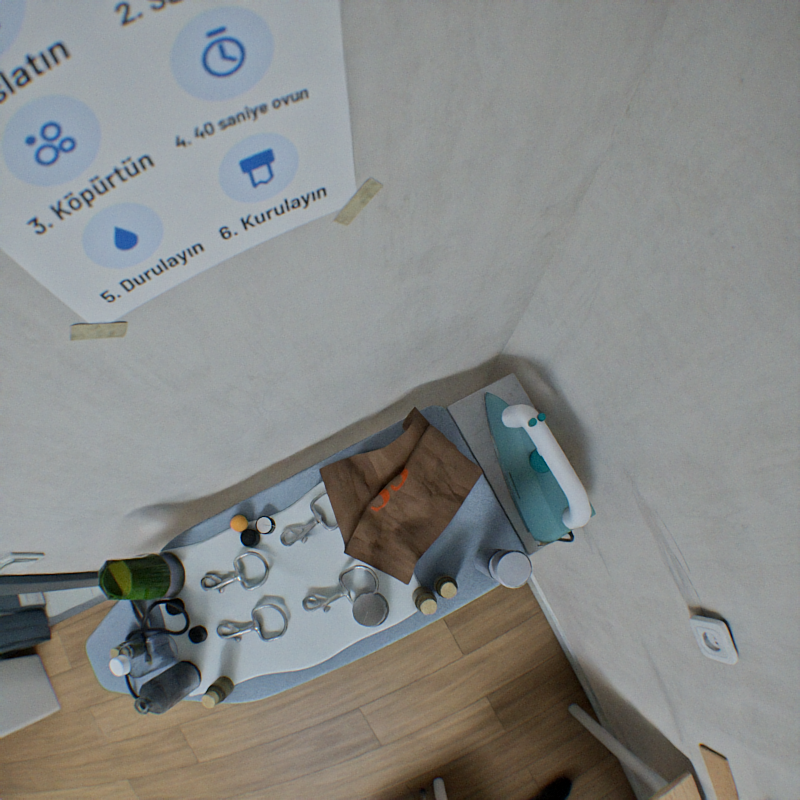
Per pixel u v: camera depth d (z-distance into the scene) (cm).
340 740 129.6
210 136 17.6
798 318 23.0
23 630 123.5
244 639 62.0
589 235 43.3
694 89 21.1
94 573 79.5
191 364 35.3
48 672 133.6
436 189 30.2
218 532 67.2
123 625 62.4
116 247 20.4
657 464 50.3
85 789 116.8
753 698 40.5
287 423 60.5
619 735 113.4
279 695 134.8
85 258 19.6
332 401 61.6
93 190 16.4
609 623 88.2
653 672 73.0
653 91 24.7
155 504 62.4
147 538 77.6
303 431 67.1
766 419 30.1
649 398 46.7
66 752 122.1
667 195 30.2
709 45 17.3
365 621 59.3
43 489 38.6
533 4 16.5
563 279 52.5
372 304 42.2
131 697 132.7
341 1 13.7
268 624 62.7
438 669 137.0
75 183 15.4
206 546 66.4
